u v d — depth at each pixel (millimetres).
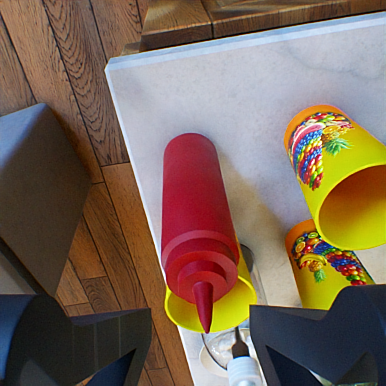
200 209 262
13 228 893
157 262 1735
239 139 376
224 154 385
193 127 366
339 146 285
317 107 354
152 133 367
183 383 2343
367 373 58
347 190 349
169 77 337
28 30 1142
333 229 311
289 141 356
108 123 1329
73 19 1132
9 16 1116
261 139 377
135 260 1720
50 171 1147
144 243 1663
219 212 267
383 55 336
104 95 1271
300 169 317
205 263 235
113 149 1388
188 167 311
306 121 342
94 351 74
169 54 329
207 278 234
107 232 1615
